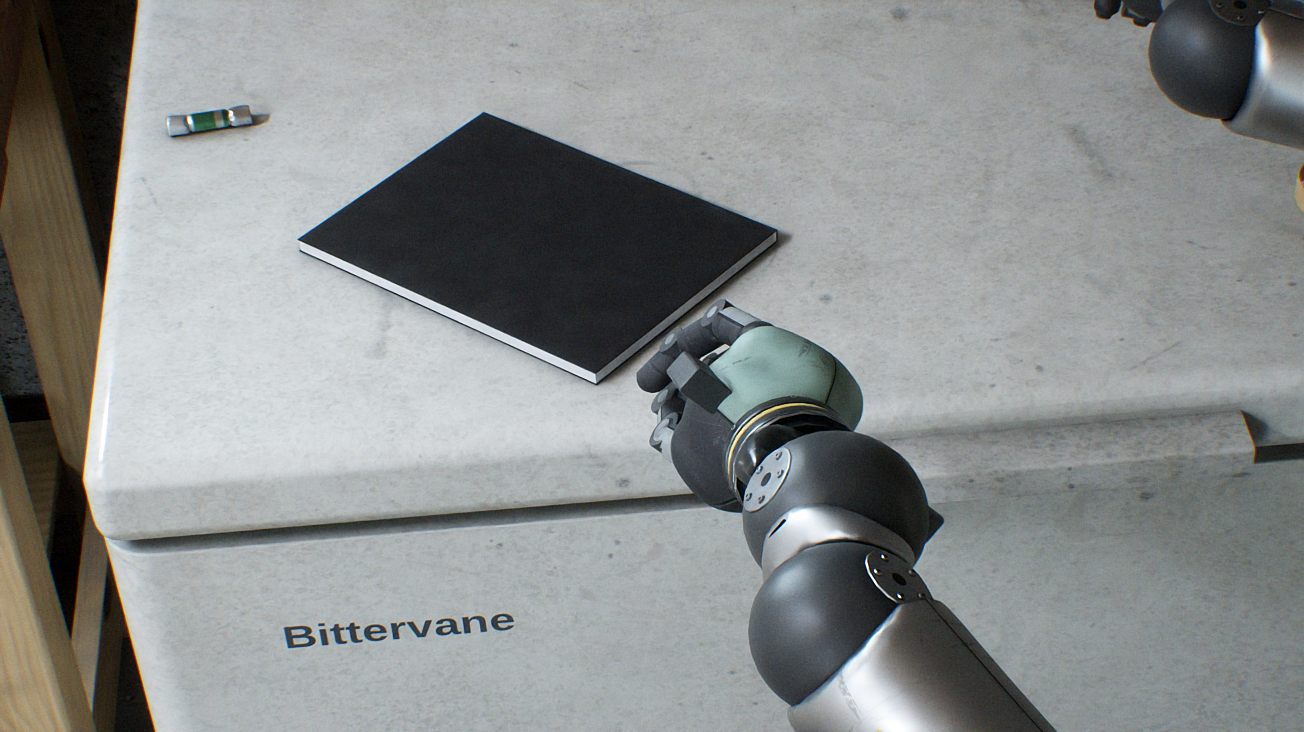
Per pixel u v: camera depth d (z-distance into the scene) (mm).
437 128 1823
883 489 1172
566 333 1637
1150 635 1731
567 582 1664
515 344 1642
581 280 1675
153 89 1876
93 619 2360
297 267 1716
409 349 1649
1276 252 1678
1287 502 1661
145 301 1697
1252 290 1651
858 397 1319
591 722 1749
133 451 1591
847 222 1723
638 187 1745
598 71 1865
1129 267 1674
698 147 1792
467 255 1700
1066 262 1681
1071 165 1757
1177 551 1683
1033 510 1651
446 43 1901
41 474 2483
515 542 1639
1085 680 1755
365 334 1662
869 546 1135
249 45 1911
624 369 1625
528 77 1864
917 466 1580
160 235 1748
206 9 1949
